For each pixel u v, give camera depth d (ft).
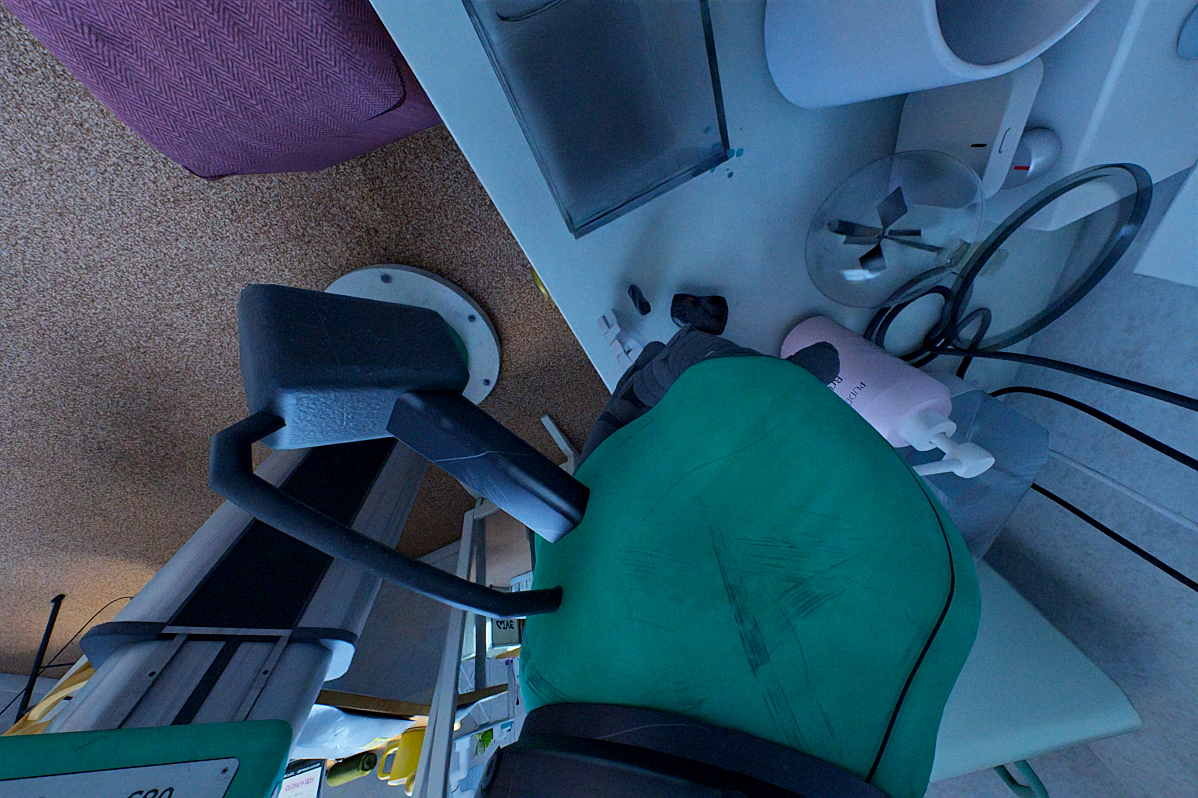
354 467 2.343
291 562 1.788
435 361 0.170
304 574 1.781
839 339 0.813
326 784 3.586
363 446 2.494
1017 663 1.347
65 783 0.730
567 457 4.579
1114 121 0.582
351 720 2.404
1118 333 0.999
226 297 2.761
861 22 0.402
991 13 0.446
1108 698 1.209
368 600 1.927
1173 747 1.410
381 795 3.277
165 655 1.373
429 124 1.921
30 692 3.989
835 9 0.423
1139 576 1.240
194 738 0.855
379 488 2.329
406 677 4.061
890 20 0.374
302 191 2.432
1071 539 1.425
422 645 4.280
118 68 1.077
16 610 4.638
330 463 2.275
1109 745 1.729
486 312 3.188
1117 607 1.369
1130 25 0.506
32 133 2.059
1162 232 0.724
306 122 1.292
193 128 1.199
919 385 0.644
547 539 0.203
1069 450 1.274
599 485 0.195
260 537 1.796
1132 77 0.545
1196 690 1.230
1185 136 0.619
